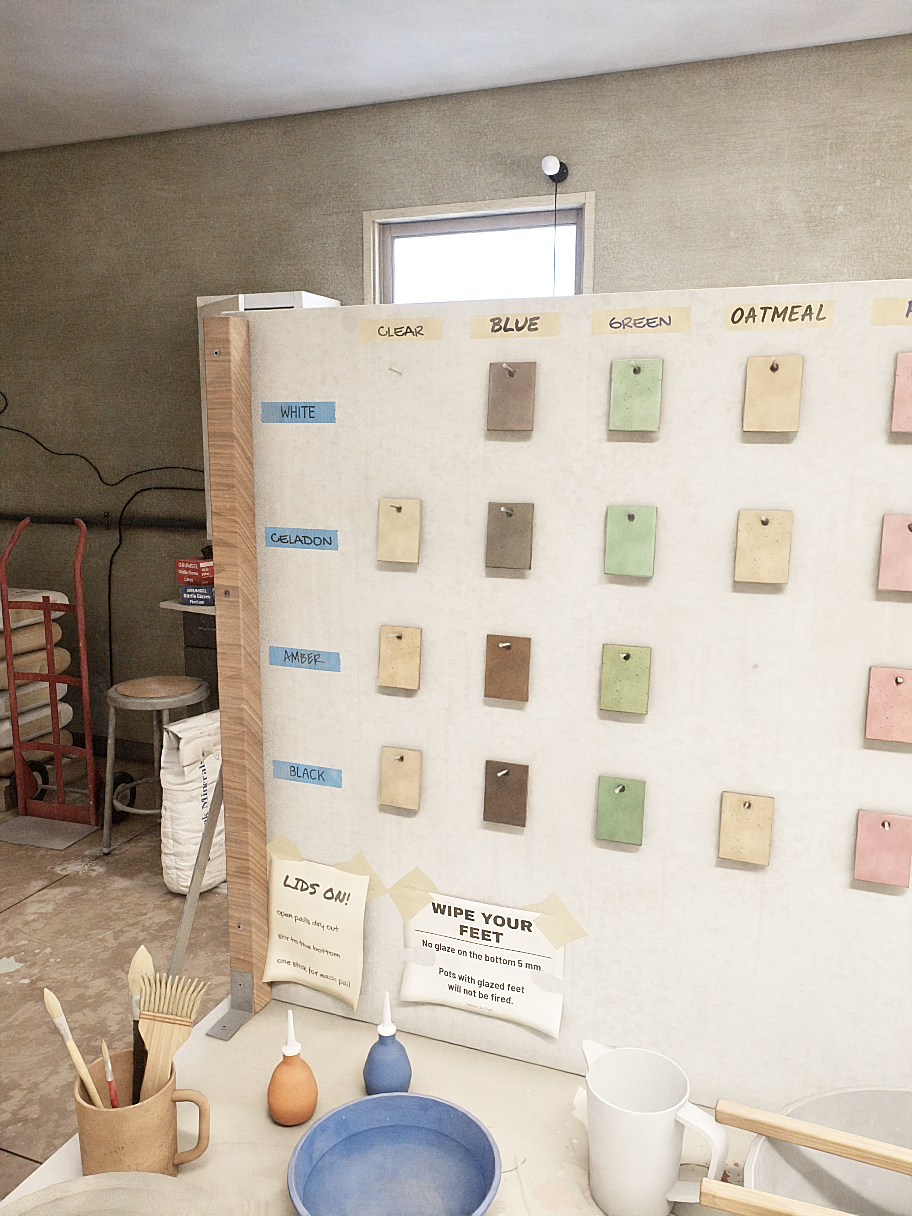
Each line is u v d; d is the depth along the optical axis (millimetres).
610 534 995
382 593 1113
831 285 890
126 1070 988
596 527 1008
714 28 2894
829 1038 1009
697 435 956
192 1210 772
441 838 1139
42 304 4276
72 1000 2624
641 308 954
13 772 4002
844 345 894
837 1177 917
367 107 3581
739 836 997
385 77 3306
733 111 3136
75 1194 788
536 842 1095
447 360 1037
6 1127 2145
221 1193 950
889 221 3027
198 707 3857
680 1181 925
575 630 1036
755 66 3090
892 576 901
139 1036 976
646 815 1042
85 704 3655
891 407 889
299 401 1111
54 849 3566
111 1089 894
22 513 4521
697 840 1026
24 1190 953
